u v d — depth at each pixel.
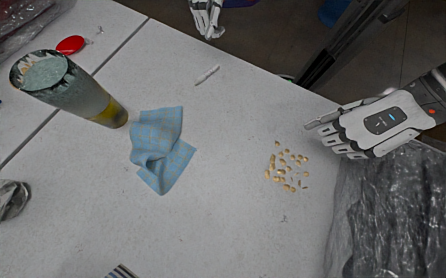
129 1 1.727
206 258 0.306
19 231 0.294
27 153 0.338
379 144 0.215
